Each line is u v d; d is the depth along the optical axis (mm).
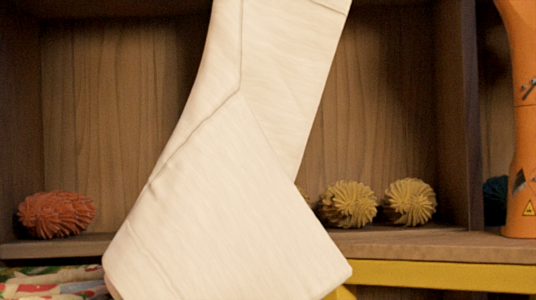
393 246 1335
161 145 2056
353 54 2055
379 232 1713
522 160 1375
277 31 761
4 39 1801
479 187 1708
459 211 1800
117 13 2009
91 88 2061
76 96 2061
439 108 1995
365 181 2049
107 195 2056
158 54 2061
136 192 2055
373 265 1360
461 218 1782
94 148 2058
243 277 695
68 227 1827
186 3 1925
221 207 701
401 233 1713
